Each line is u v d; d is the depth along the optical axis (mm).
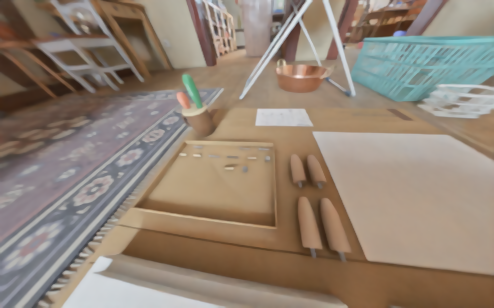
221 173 316
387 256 176
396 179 266
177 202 265
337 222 191
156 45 1568
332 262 179
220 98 743
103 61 1235
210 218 237
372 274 165
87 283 144
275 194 246
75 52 1274
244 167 309
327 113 510
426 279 157
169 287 148
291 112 535
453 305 139
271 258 188
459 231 188
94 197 289
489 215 200
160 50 1612
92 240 226
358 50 2214
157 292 136
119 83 1426
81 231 233
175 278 155
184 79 302
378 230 201
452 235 186
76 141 492
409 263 168
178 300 130
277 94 726
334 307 129
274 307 132
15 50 948
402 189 248
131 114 657
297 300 135
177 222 237
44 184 330
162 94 891
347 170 294
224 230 222
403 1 3128
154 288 140
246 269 181
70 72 1021
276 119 499
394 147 338
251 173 309
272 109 569
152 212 254
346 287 159
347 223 215
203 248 204
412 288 152
